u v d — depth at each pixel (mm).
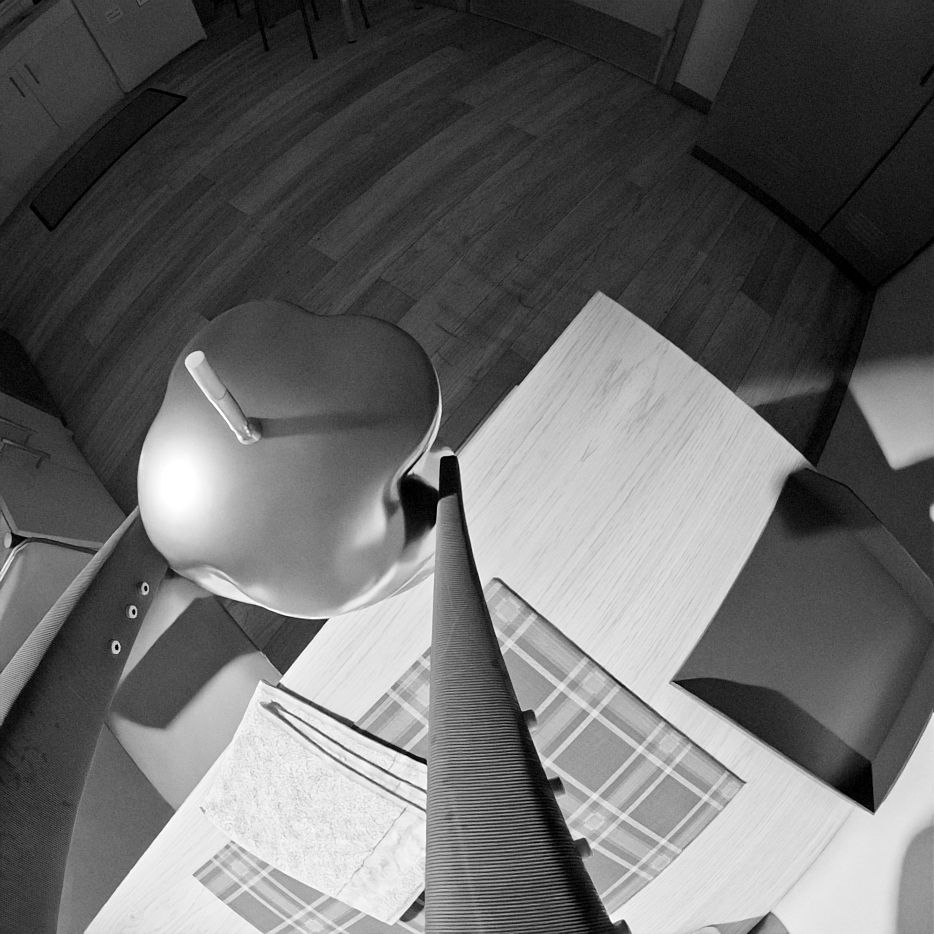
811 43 703
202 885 354
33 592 410
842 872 298
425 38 1600
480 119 1458
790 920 300
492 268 1319
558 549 434
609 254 1330
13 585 381
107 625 71
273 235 1359
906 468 704
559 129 1448
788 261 1342
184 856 363
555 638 415
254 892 354
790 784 377
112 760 861
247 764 377
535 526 439
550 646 414
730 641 410
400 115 1469
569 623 421
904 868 222
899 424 799
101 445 1228
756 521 437
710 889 352
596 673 408
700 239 1349
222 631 684
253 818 362
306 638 1124
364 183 1395
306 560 78
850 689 392
